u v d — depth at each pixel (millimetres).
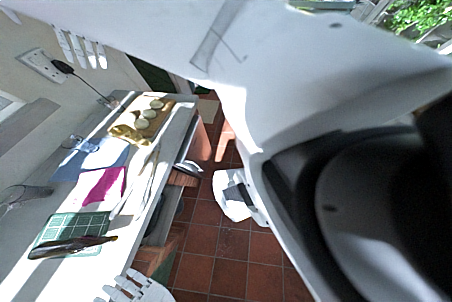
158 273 753
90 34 75
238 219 881
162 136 624
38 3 57
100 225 434
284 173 91
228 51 82
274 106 53
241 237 1127
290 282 981
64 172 532
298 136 65
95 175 515
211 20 81
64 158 565
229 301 933
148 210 463
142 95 781
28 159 524
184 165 665
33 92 500
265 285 974
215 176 1036
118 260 390
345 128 72
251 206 403
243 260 1048
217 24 87
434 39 2612
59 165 548
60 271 378
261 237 1126
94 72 700
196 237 1128
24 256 396
